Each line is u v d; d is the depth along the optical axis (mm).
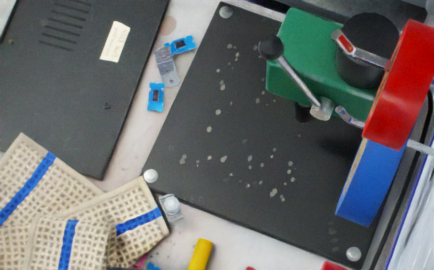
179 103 1298
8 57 1342
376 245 1238
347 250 1221
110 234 1225
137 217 1252
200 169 1265
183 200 1251
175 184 1258
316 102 1041
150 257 1240
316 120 1285
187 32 1350
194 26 1353
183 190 1255
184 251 1241
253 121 1286
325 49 1038
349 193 698
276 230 1234
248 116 1289
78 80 1327
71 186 1270
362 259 1218
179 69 1331
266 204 1246
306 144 1273
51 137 1299
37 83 1327
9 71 1334
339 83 1024
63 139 1297
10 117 1310
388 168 683
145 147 1292
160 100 1308
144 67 1328
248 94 1300
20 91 1323
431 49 461
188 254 1240
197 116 1291
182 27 1353
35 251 1230
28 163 1278
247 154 1270
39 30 1355
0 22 1363
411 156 1279
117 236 1243
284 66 989
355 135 1276
